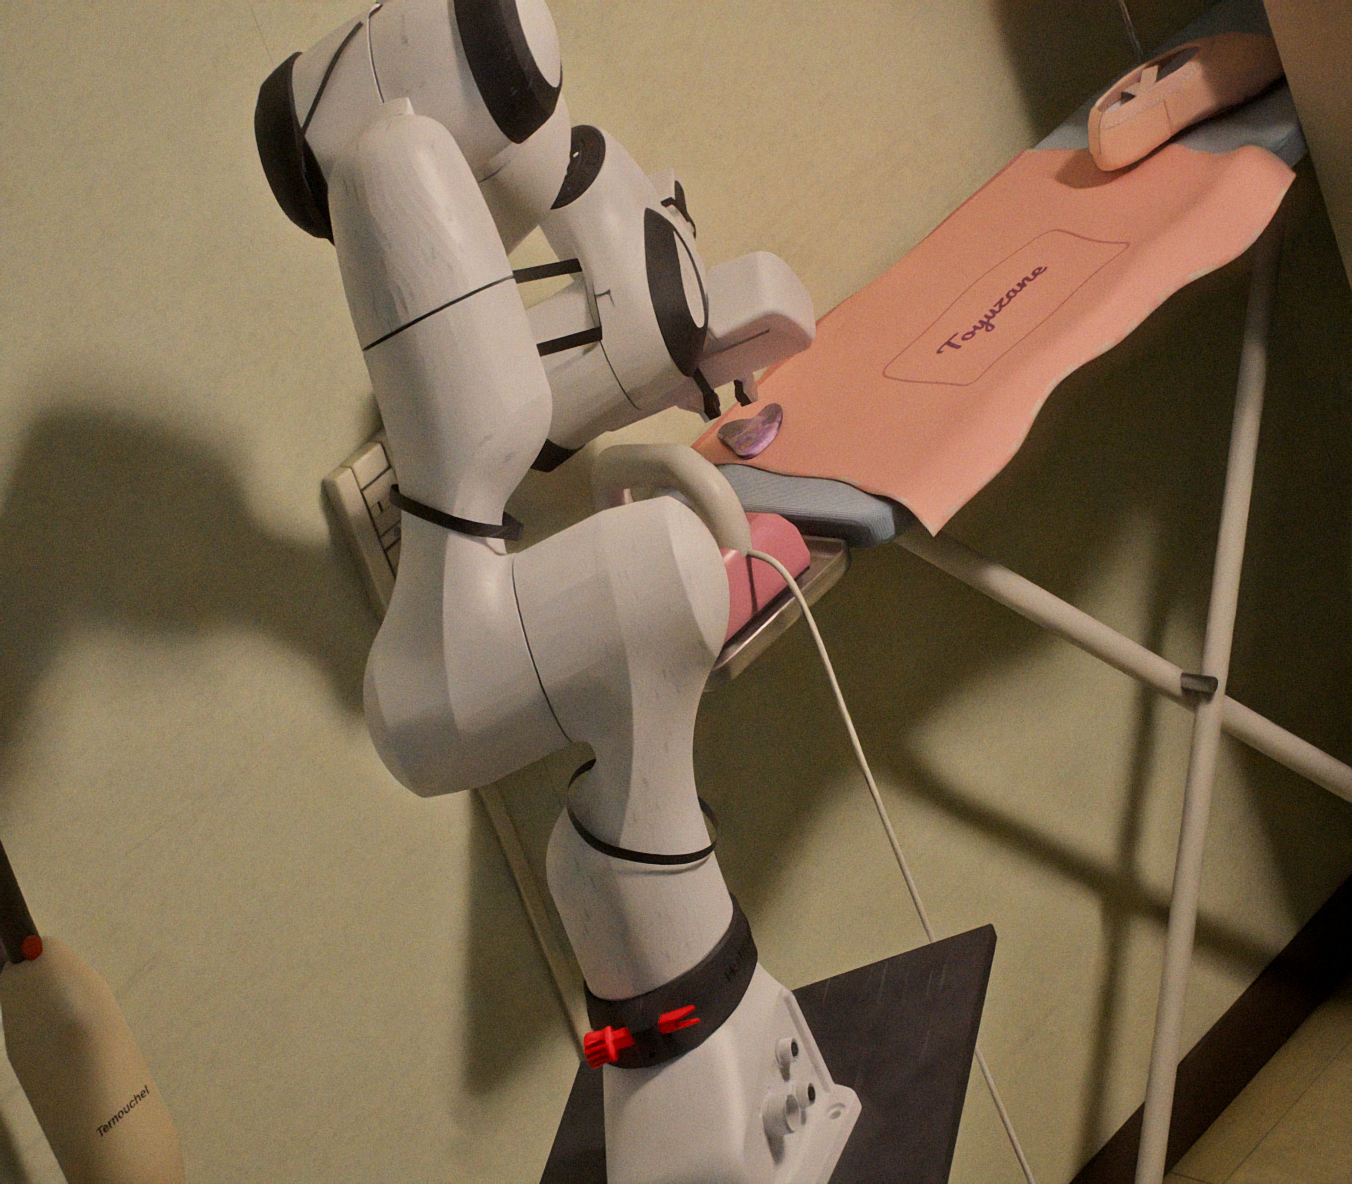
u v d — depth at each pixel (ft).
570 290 9.622
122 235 9.776
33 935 9.267
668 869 8.305
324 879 10.221
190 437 9.919
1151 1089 11.069
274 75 8.520
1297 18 10.370
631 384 9.560
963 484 9.801
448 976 10.469
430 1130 10.458
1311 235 12.282
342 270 8.229
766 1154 8.338
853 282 11.187
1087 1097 11.886
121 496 9.810
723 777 10.992
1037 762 11.698
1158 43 11.852
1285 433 12.255
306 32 10.066
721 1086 8.312
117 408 9.791
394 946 10.361
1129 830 11.937
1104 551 11.819
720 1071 8.328
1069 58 11.639
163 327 9.858
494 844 10.537
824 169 11.103
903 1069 8.625
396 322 8.126
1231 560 11.116
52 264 9.664
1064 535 11.719
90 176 9.715
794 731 11.137
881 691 11.322
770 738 11.086
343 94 8.382
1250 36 10.851
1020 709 11.647
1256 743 11.373
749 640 9.627
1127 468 11.859
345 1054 10.286
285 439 10.087
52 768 9.731
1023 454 11.605
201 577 9.958
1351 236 10.597
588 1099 9.189
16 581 9.647
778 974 11.144
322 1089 10.249
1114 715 11.877
